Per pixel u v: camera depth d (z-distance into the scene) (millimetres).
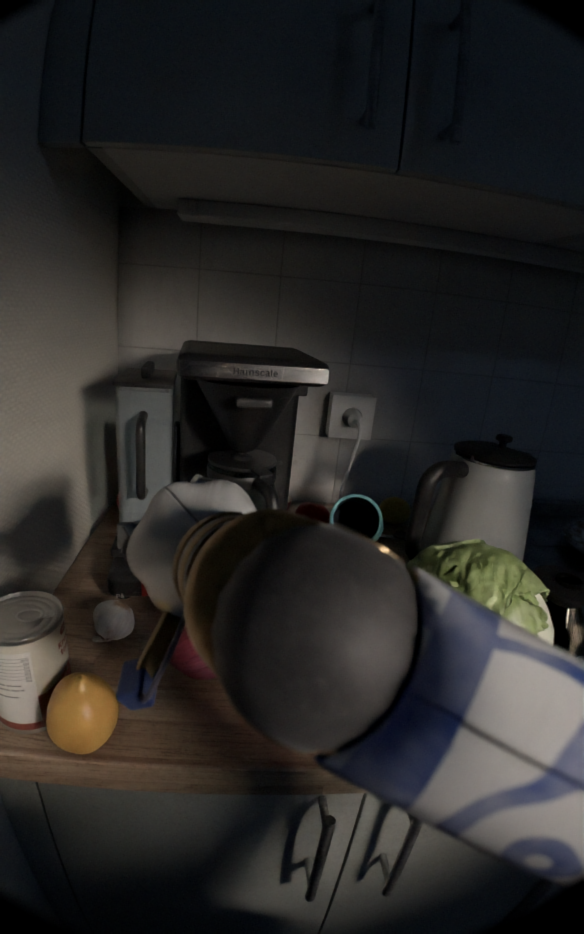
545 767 97
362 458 946
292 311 846
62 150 513
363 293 843
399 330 869
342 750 130
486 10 420
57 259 544
